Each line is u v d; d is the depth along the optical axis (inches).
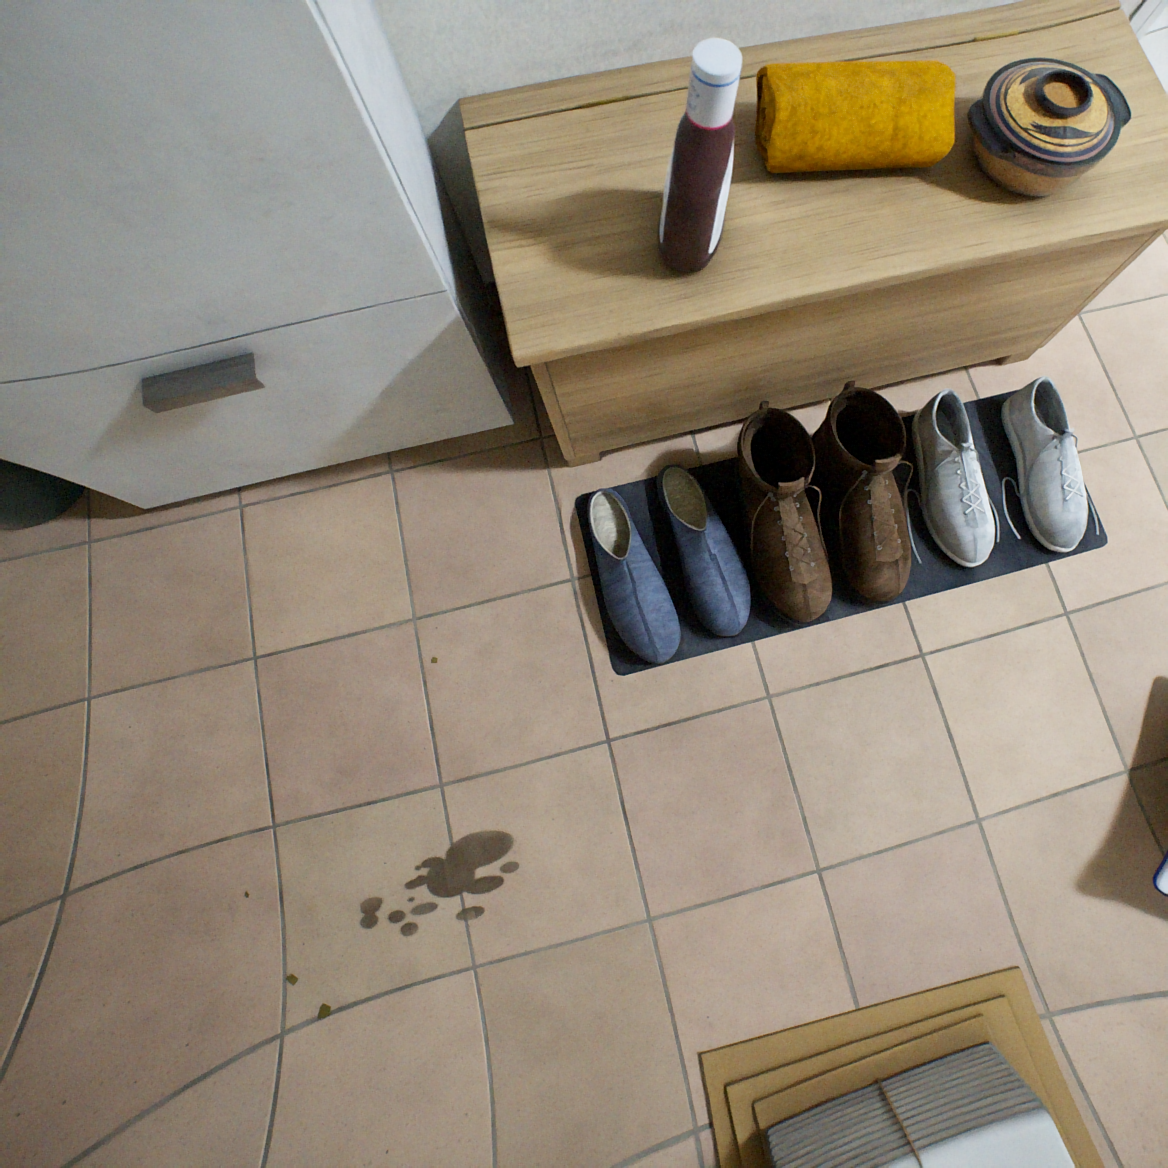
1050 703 42.90
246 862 39.33
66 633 42.90
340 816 40.19
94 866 39.30
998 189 32.66
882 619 44.25
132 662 42.45
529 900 39.14
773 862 40.00
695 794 41.01
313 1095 36.48
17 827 39.94
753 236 31.57
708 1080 36.46
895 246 31.57
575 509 45.95
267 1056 36.90
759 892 39.51
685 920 39.00
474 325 36.87
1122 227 32.28
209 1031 37.23
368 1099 36.39
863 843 40.37
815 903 39.38
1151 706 42.92
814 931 38.94
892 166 31.93
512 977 37.93
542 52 32.51
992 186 32.70
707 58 22.48
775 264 31.17
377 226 26.20
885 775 41.51
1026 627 44.32
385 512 45.64
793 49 34.95
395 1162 35.84
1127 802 41.23
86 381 30.10
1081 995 38.34
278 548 44.79
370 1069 36.68
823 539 45.46
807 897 39.47
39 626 43.01
